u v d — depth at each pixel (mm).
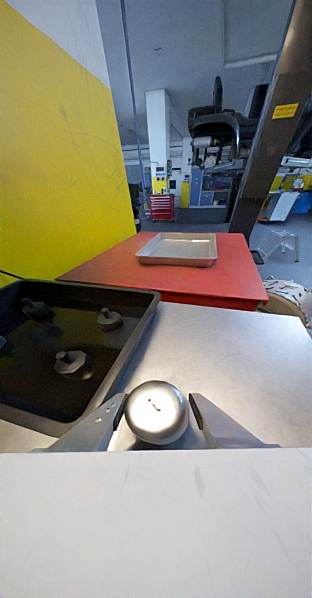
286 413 172
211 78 3252
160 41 2389
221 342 252
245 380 202
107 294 312
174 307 330
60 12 379
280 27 2244
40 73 367
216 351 239
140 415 92
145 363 226
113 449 152
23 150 366
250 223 2016
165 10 1975
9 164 348
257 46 2538
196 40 2395
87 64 468
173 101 4066
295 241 2197
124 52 2558
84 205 564
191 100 4050
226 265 474
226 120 2110
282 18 2122
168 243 668
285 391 190
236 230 2118
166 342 256
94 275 446
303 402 180
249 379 203
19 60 329
